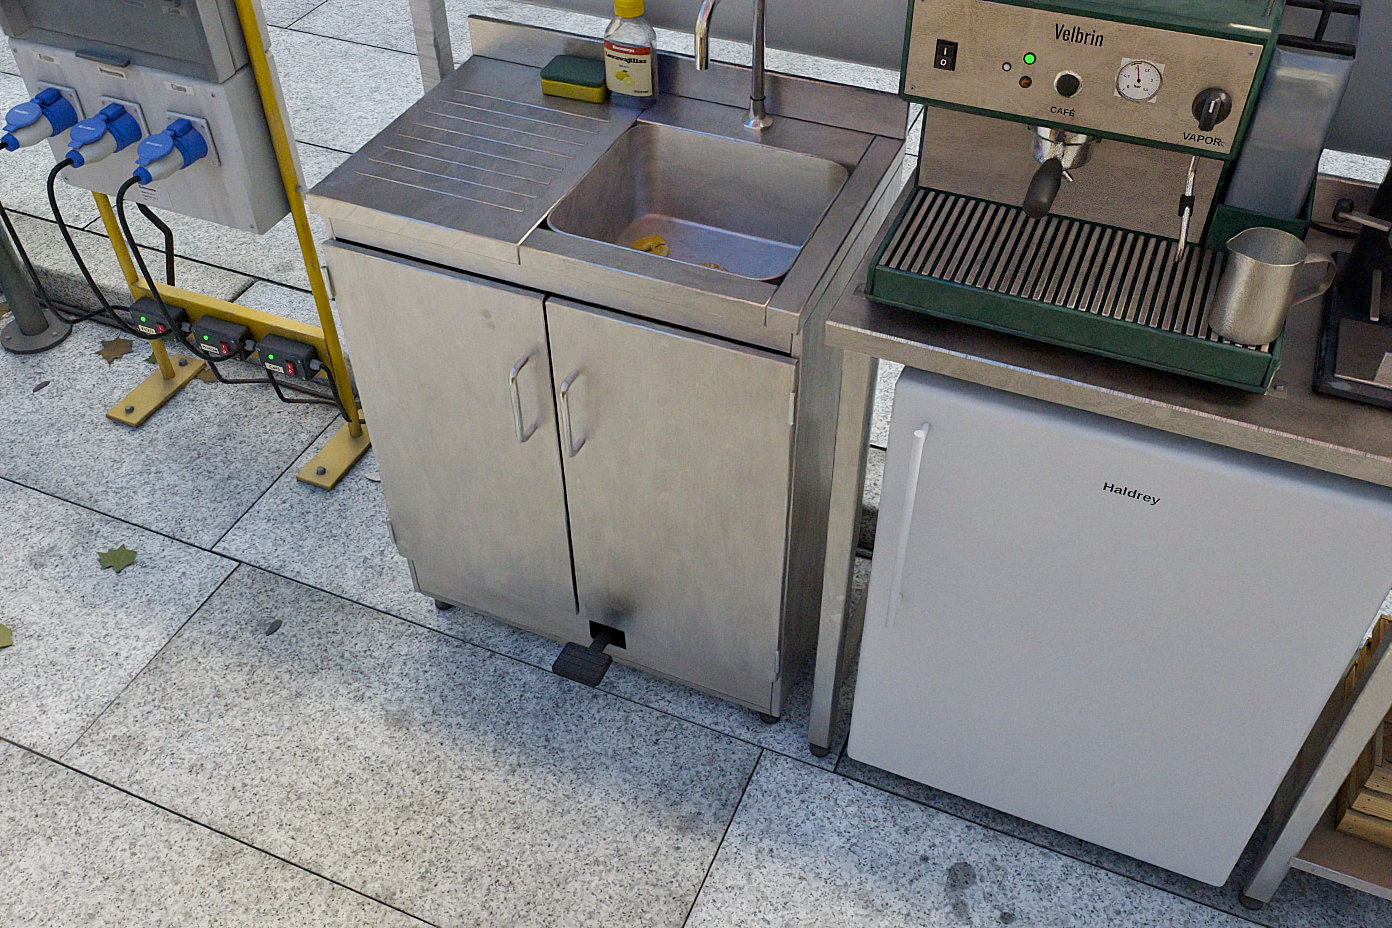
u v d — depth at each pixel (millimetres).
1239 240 1249
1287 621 1423
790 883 1845
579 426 1695
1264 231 1250
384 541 2346
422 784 1970
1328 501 1300
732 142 1701
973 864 1864
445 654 2154
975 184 1453
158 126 2070
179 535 2363
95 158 2026
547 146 1692
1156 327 1352
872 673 1785
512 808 1938
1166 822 1736
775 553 1702
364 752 2013
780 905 1820
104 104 2076
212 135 2032
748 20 1692
